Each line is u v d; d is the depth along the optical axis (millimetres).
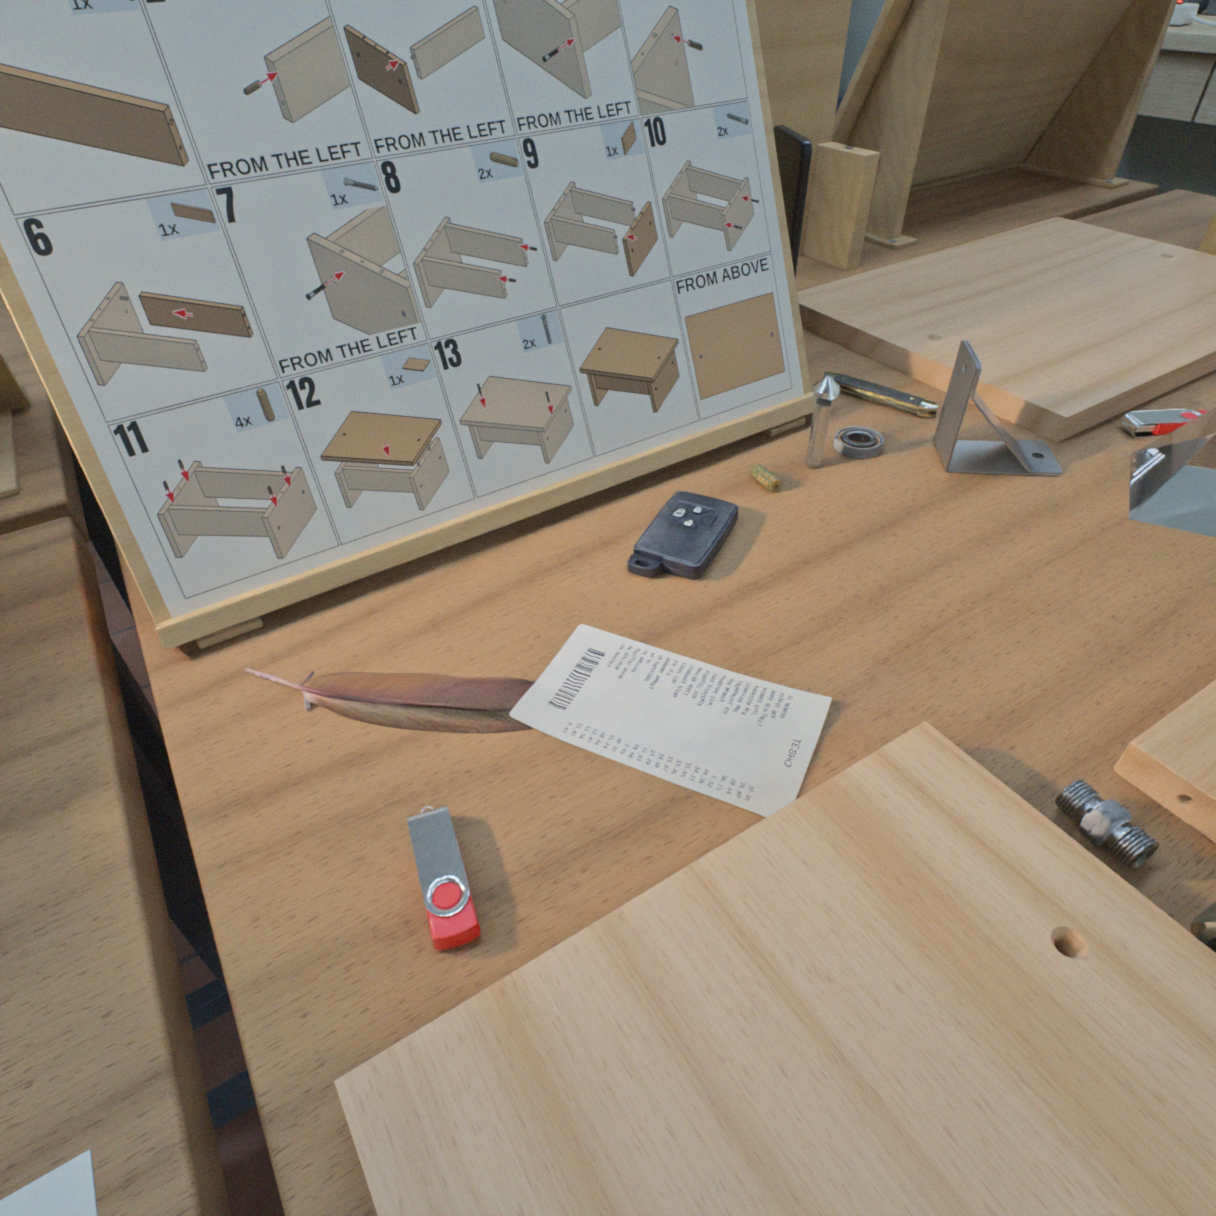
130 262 356
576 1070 229
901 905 264
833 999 242
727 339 512
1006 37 833
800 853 280
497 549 452
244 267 377
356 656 389
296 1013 261
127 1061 251
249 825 317
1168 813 308
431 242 415
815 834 286
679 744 341
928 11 716
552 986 248
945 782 301
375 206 399
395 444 426
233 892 295
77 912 291
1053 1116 217
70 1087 246
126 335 360
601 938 259
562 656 384
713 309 503
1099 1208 201
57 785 335
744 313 515
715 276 499
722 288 503
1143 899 263
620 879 294
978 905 263
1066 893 266
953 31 785
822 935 257
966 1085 223
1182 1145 211
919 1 719
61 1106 242
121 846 311
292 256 386
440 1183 209
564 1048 234
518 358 449
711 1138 215
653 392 494
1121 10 895
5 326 740
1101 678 363
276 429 397
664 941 257
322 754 343
